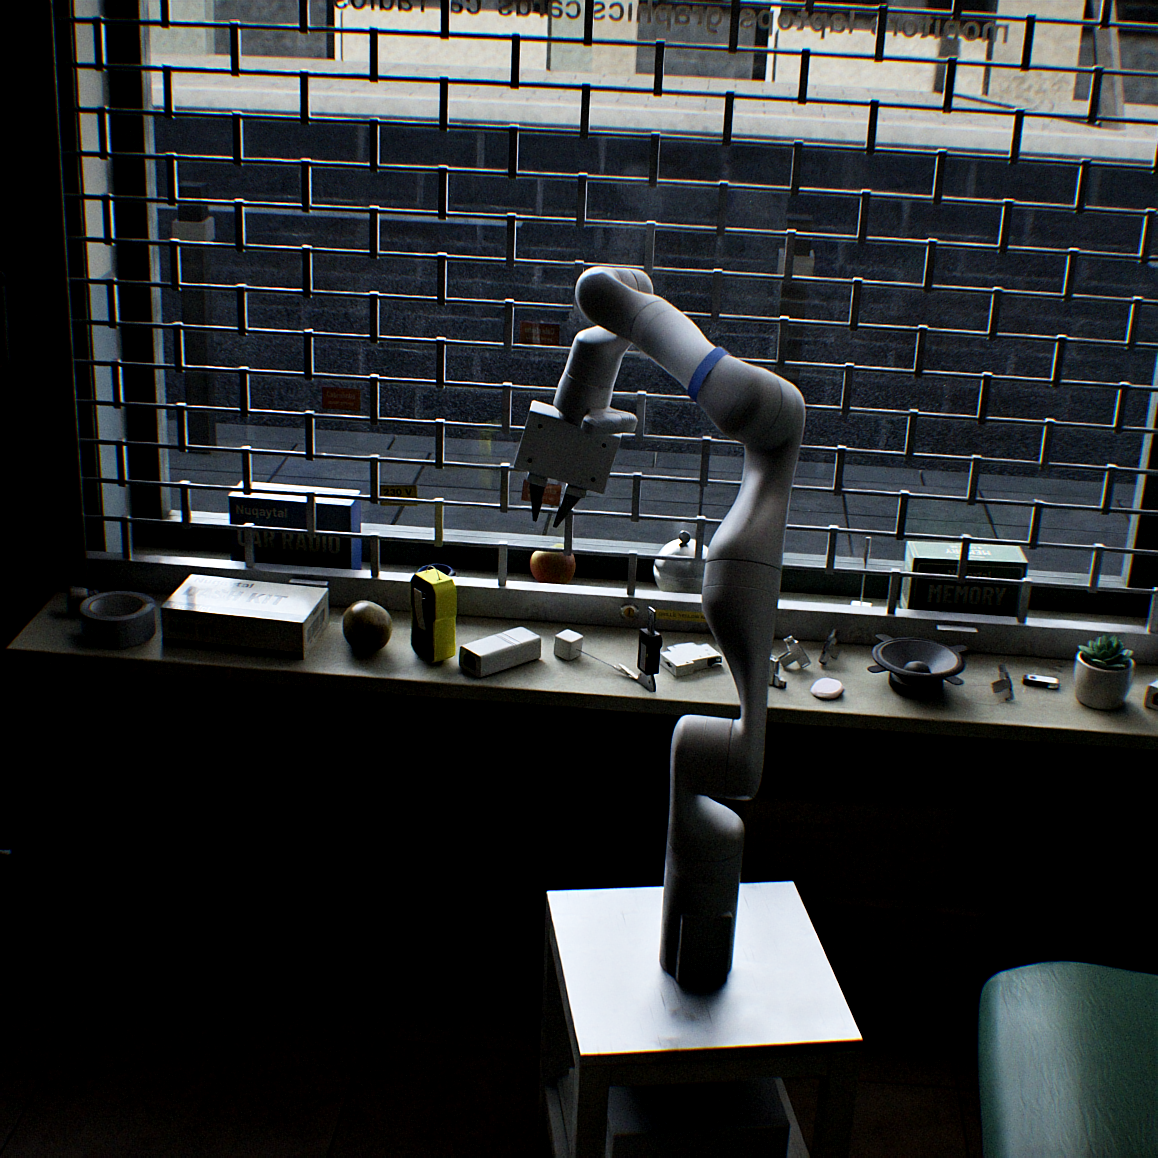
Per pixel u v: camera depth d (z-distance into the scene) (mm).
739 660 2045
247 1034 2673
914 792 2596
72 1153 2408
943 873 2609
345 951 2781
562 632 2611
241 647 2576
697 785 2028
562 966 2148
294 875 2736
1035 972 2079
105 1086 2543
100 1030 2664
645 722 2837
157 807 2982
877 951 2632
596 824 2916
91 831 3013
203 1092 2542
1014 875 2883
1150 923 2895
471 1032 2704
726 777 2014
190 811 2709
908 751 2715
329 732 2718
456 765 2792
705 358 2137
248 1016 2715
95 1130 2454
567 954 2171
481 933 2953
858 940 2629
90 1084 2546
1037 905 2901
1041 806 2831
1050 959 2871
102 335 2719
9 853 3106
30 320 2673
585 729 2852
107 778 2970
